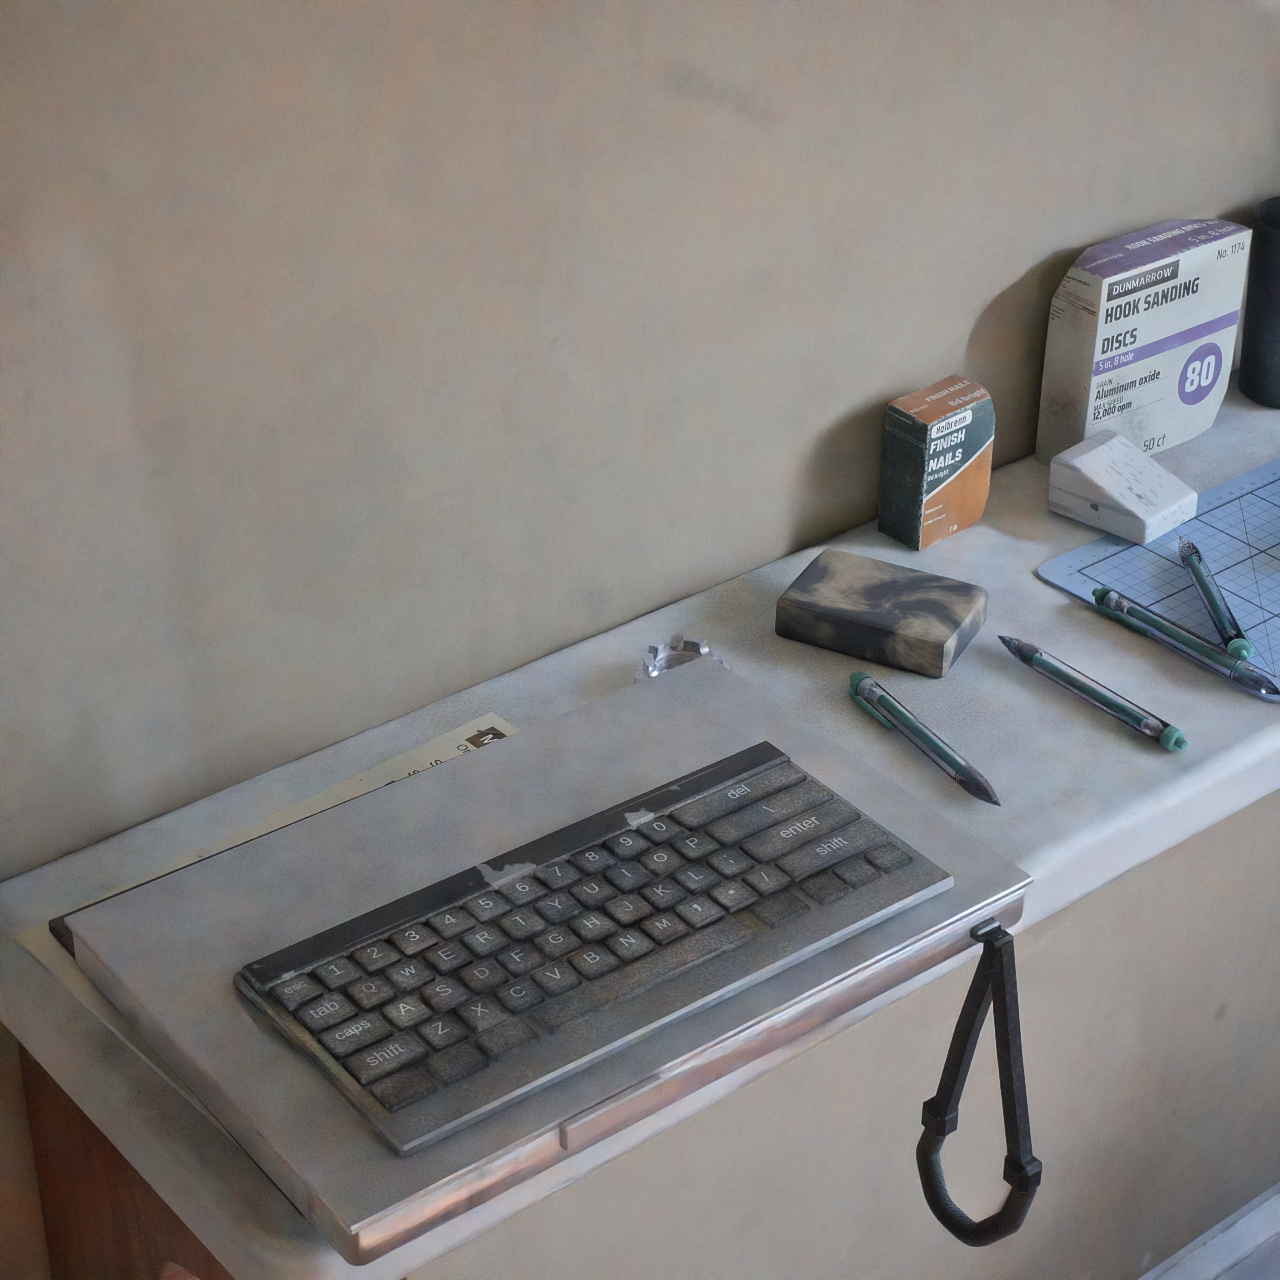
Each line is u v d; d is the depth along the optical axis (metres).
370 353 1.208
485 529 1.306
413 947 1.080
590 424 1.322
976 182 1.437
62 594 1.153
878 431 1.475
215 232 1.124
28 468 1.113
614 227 1.275
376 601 1.279
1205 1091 2.107
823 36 1.312
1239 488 1.527
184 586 1.196
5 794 1.181
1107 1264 2.126
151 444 1.150
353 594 1.267
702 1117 1.656
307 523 1.228
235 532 1.202
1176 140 1.539
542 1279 1.618
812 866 1.132
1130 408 1.531
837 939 1.097
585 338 1.294
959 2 1.366
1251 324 1.609
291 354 1.179
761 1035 1.068
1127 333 1.497
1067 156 1.479
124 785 1.224
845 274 1.400
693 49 1.258
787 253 1.363
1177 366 1.541
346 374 1.205
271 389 1.180
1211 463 1.558
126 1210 1.197
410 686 1.319
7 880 1.196
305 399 1.195
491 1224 1.056
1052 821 1.241
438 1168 0.984
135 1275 1.218
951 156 1.414
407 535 1.273
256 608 1.230
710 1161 1.683
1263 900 2.030
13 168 1.047
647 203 1.282
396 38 1.142
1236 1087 2.141
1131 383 1.520
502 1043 1.029
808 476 1.452
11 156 1.044
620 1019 1.047
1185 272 1.507
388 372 1.221
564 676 1.346
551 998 1.058
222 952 1.093
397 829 1.170
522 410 1.287
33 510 1.124
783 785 1.184
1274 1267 2.293
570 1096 1.019
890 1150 1.825
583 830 1.150
